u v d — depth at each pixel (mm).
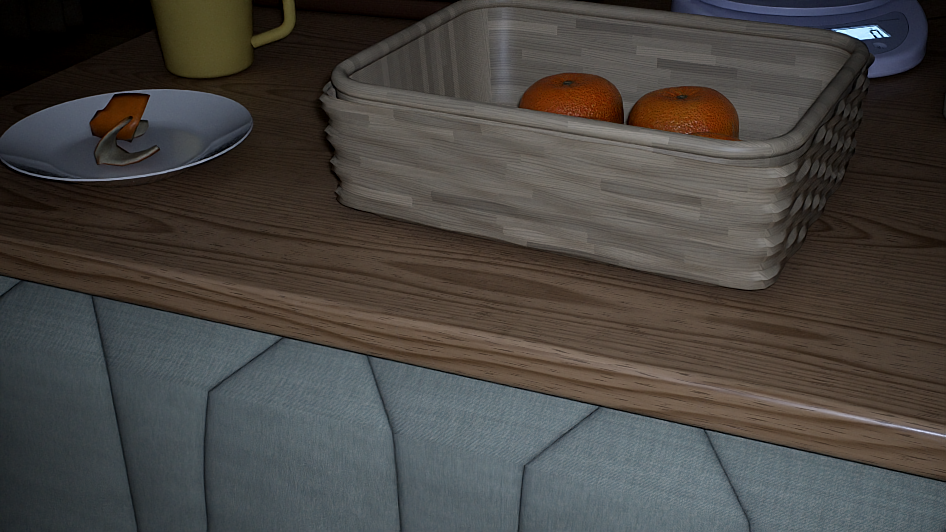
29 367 672
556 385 552
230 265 626
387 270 617
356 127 640
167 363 636
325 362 612
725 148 549
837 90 609
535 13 774
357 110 636
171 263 629
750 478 531
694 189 564
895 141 755
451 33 759
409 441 584
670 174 568
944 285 592
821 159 618
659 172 569
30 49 2340
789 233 587
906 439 494
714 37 726
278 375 616
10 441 702
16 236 661
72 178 701
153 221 674
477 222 633
